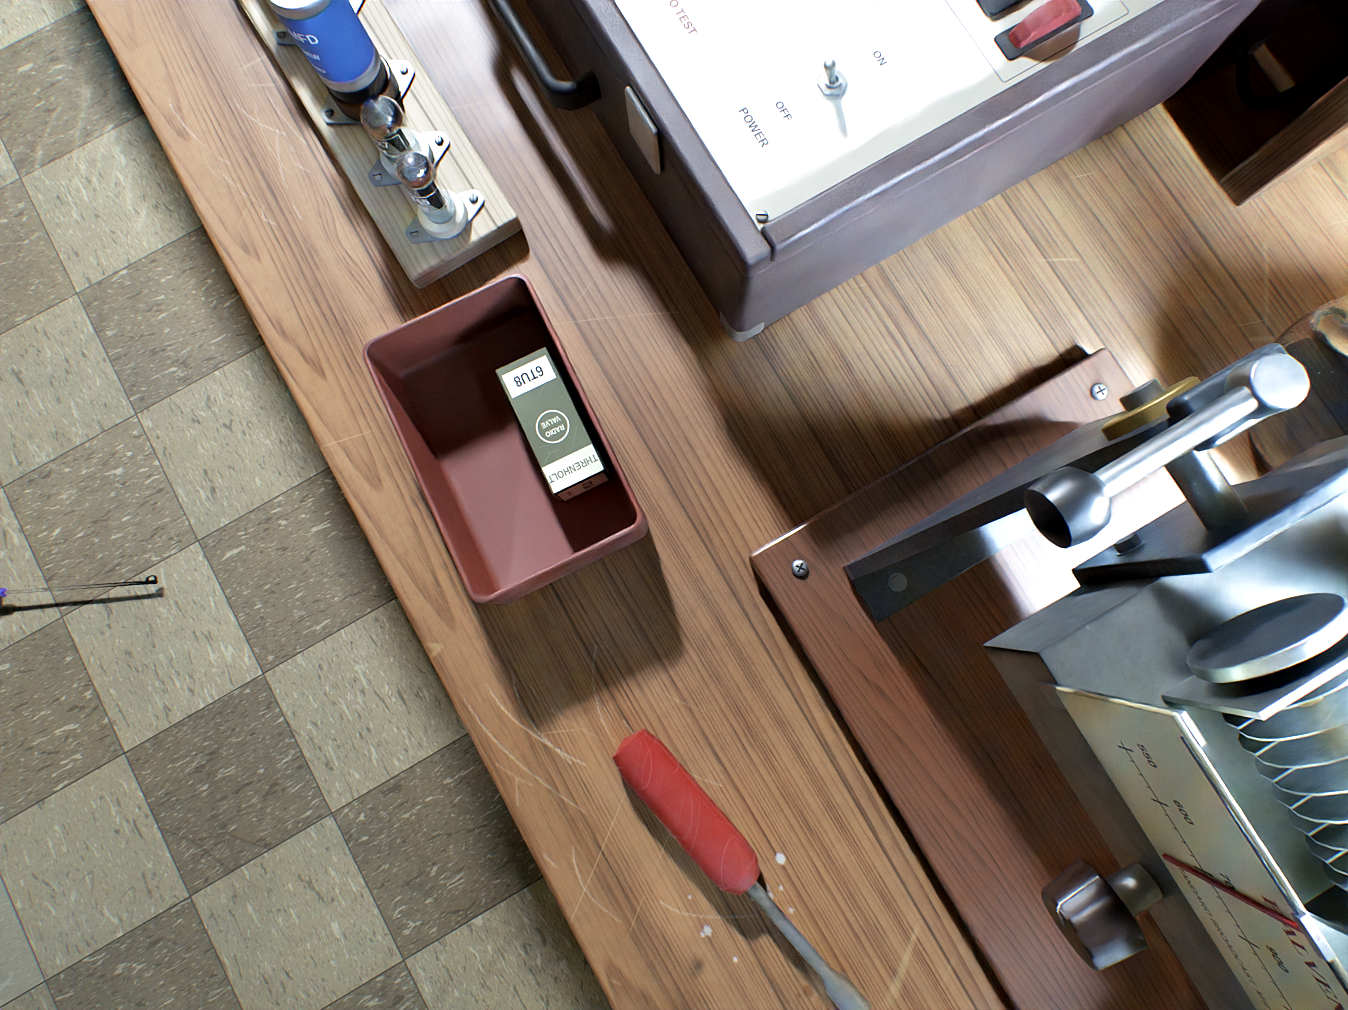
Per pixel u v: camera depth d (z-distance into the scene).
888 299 0.476
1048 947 0.408
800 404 0.468
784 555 0.438
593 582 0.456
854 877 0.432
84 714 1.220
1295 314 0.470
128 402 1.287
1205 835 0.202
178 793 1.202
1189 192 0.482
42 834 1.197
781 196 0.373
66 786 1.206
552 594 0.456
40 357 1.301
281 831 1.191
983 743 0.423
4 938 1.178
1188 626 0.253
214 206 0.492
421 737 1.206
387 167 0.468
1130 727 0.209
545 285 0.481
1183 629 0.252
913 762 0.422
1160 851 0.236
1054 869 0.413
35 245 1.328
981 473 0.443
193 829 1.194
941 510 0.422
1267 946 0.203
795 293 0.434
